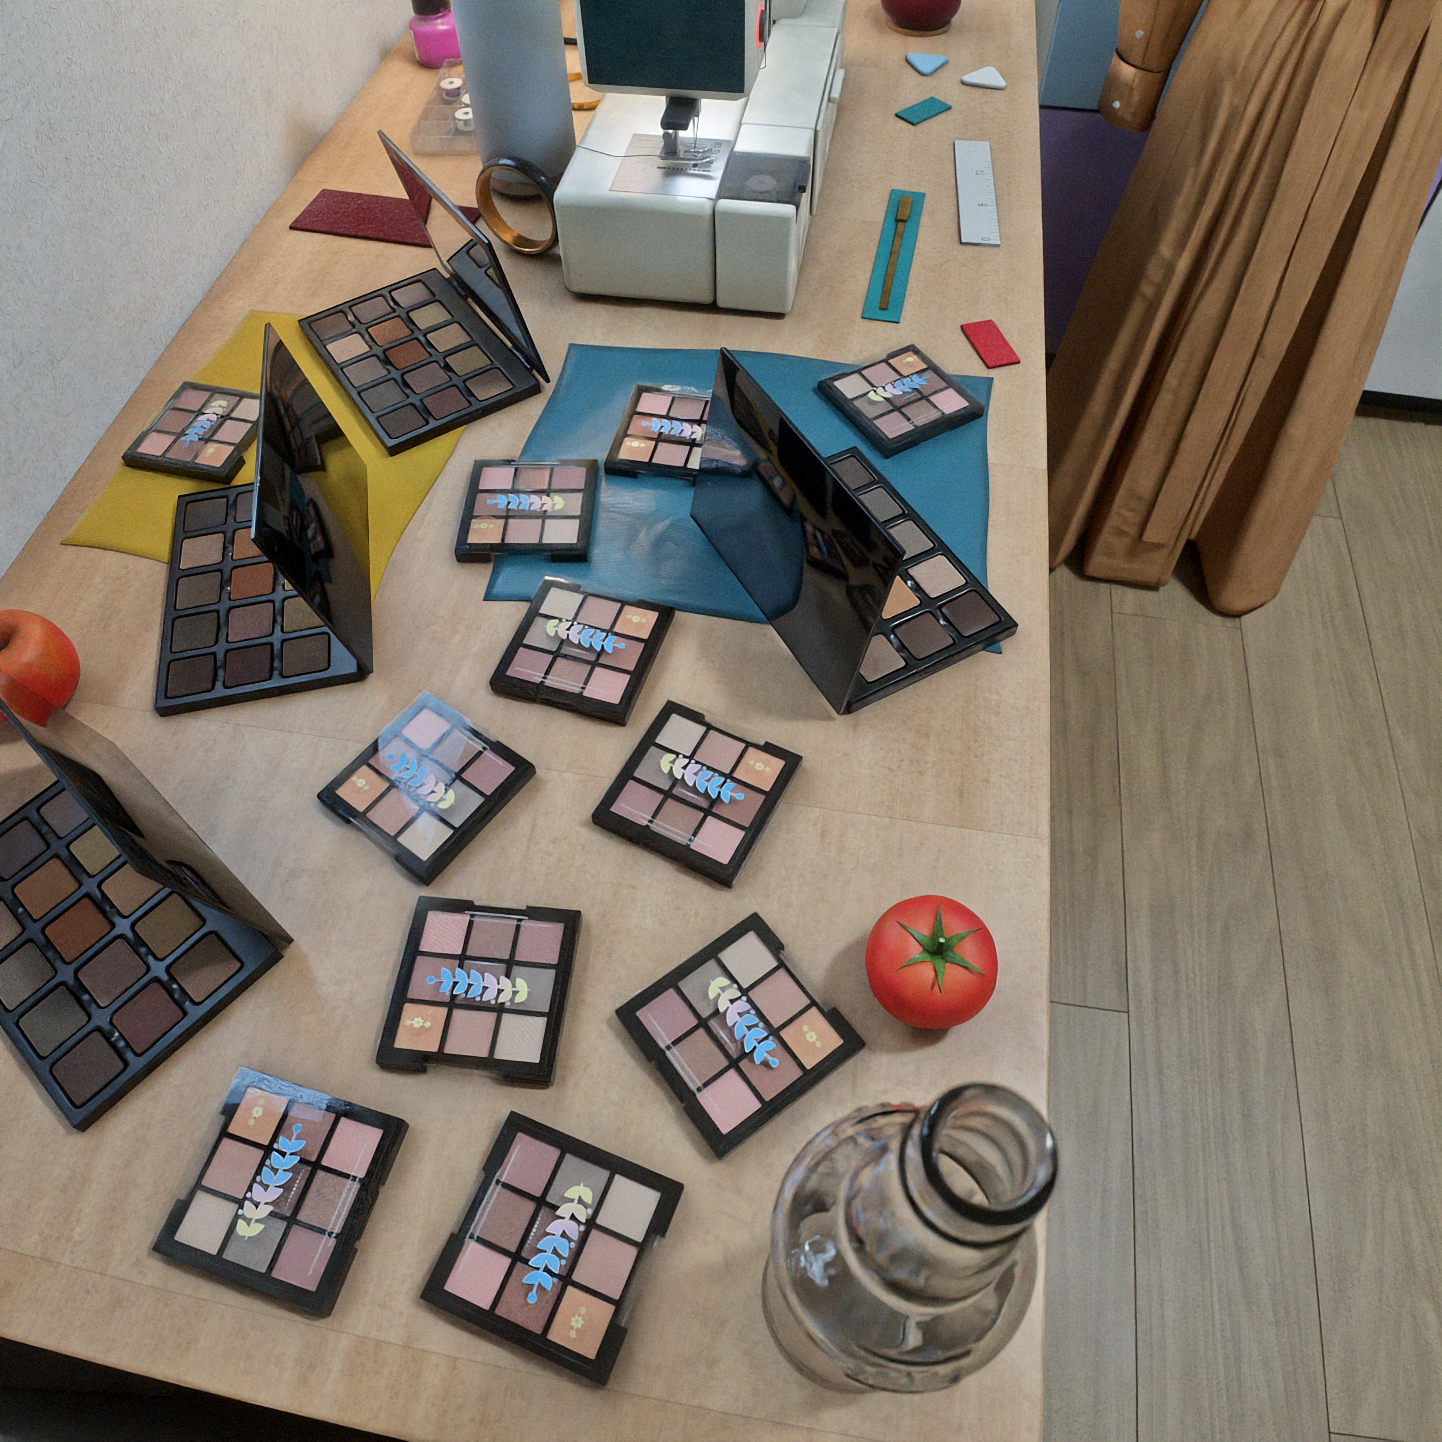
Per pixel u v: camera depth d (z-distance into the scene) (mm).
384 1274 425
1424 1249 1082
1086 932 1293
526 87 787
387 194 879
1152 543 1522
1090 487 1484
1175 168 1174
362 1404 399
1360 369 1281
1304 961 1266
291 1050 478
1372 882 1322
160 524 665
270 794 554
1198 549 1586
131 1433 651
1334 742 1441
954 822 539
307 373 746
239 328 778
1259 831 1366
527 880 524
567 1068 472
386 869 528
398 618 619
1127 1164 1141
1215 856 1347
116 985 488
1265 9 1021
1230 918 1300
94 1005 482
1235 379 1293
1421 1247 1083
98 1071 465
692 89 646
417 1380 404
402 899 519
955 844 532
